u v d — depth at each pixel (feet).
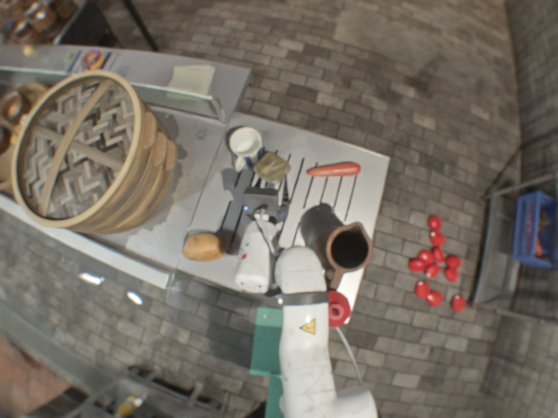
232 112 2.624
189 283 5.063
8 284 5.008
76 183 1.804
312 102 5.686
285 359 1.279
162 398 4.053
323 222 2.433
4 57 2.917
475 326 4.823
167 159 2.352
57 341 4.801
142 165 1.945
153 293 5.015
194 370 4.756
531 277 3.951
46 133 1.857
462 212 5.251
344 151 2.545
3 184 2.251
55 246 5.177
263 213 1.574
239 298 5.008
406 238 5.171
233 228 2.429
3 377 4.564
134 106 1.858
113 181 1.839
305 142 2.562
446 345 4.780
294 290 1.322
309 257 1.450
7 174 2.495
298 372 1.199
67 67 2.782
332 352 4.816
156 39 6.076
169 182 2.504
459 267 5.052
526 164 5.205
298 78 5.790
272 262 1.636
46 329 4.842
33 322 4.861
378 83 5.773
